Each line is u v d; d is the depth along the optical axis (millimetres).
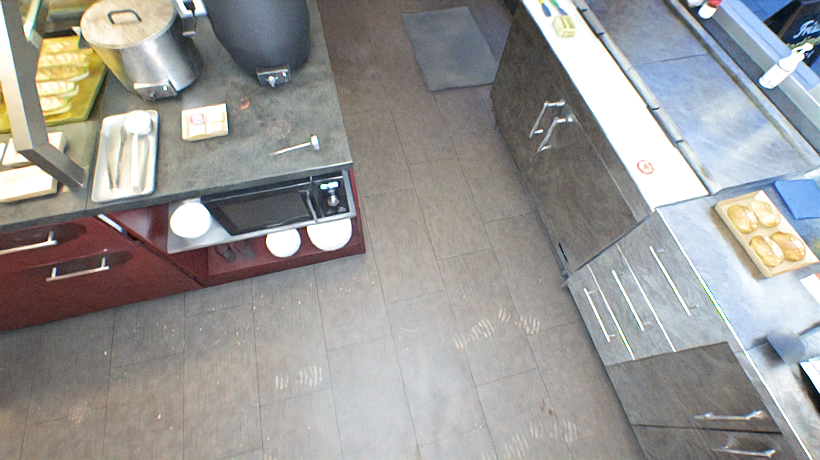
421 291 1979
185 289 1744
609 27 1577
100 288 1526
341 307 1918
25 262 1235
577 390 1793
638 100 1451
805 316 1078
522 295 1997
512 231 2171
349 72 2698
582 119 1497
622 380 1619
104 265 1326
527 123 1924
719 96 1418
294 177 1203
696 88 1432
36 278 1337
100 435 1606
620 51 1513
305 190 1343
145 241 1342
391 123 2498
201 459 1587
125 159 1165
